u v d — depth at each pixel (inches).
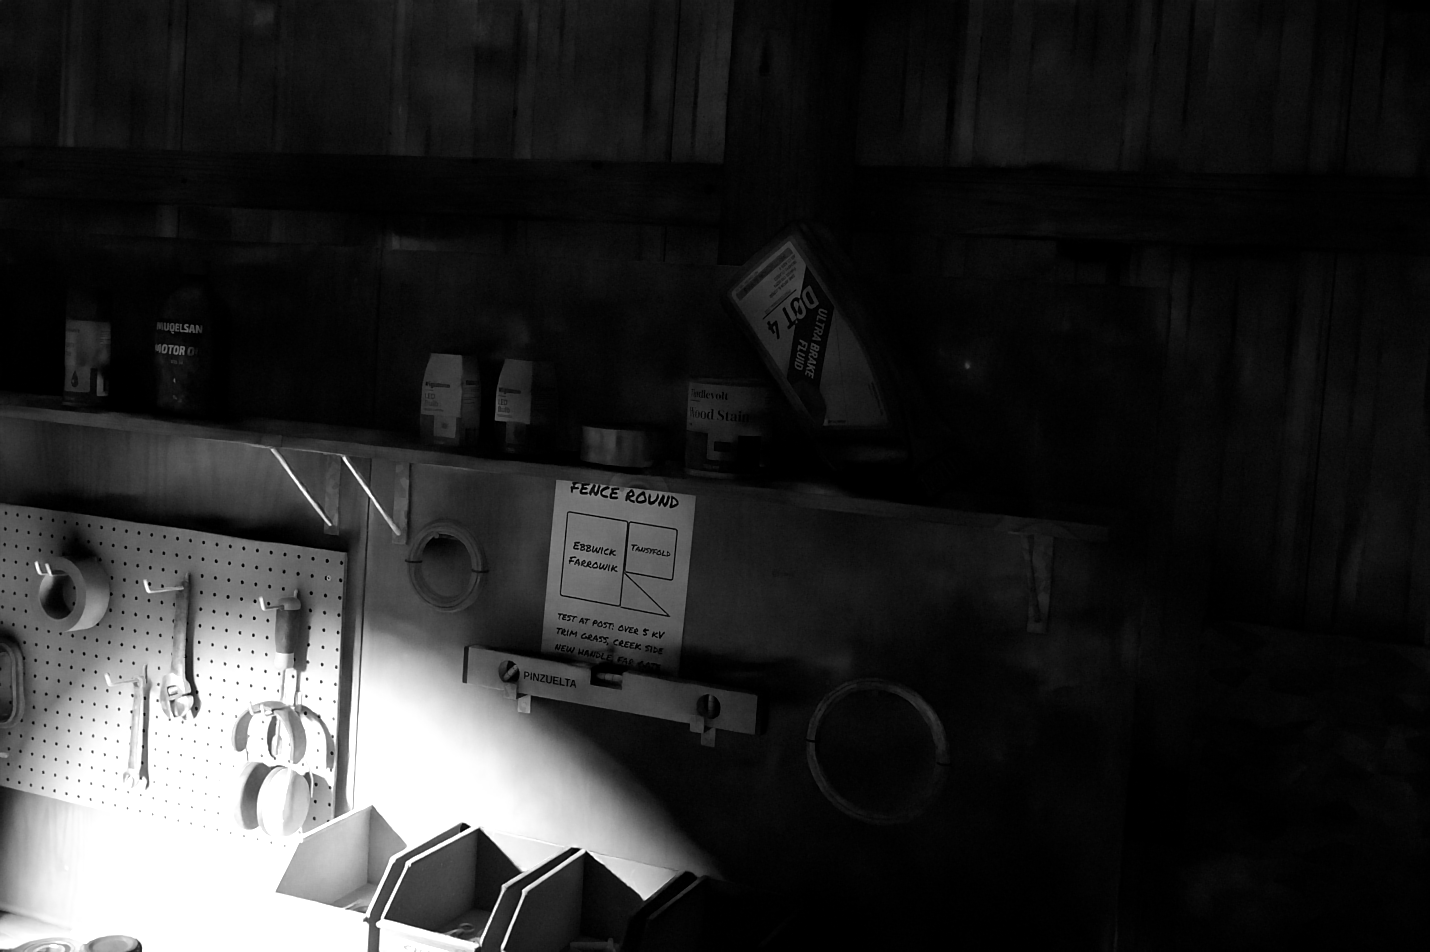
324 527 86.79
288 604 85.60
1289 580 74.79
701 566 77.95
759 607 76.78
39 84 104.70
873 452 68.54
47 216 104.56
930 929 73.84
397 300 84.63
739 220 77.07
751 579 76.90
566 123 88.93
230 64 98.07
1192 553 75.82
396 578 85.25
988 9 78.96
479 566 81.23
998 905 72.49
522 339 81.61
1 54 105.85
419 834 84.58
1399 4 71.52
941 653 73.18
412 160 91.04
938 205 78.65
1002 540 71.85
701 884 77.13
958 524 64.58
